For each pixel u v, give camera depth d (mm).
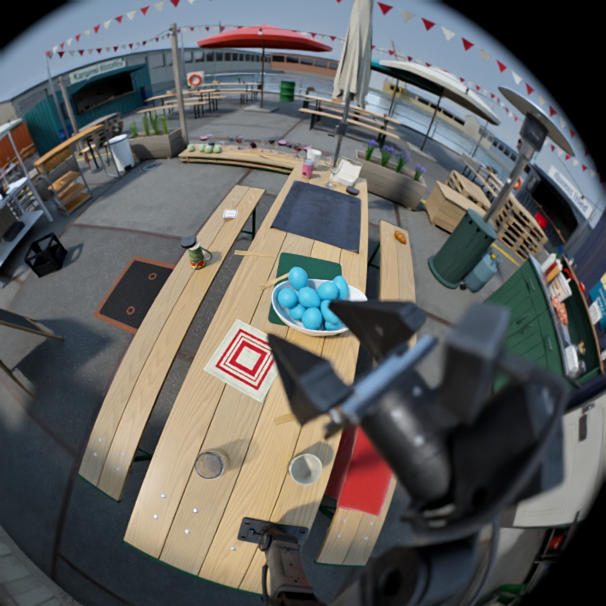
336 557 641
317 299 666
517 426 51
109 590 699
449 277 1805
